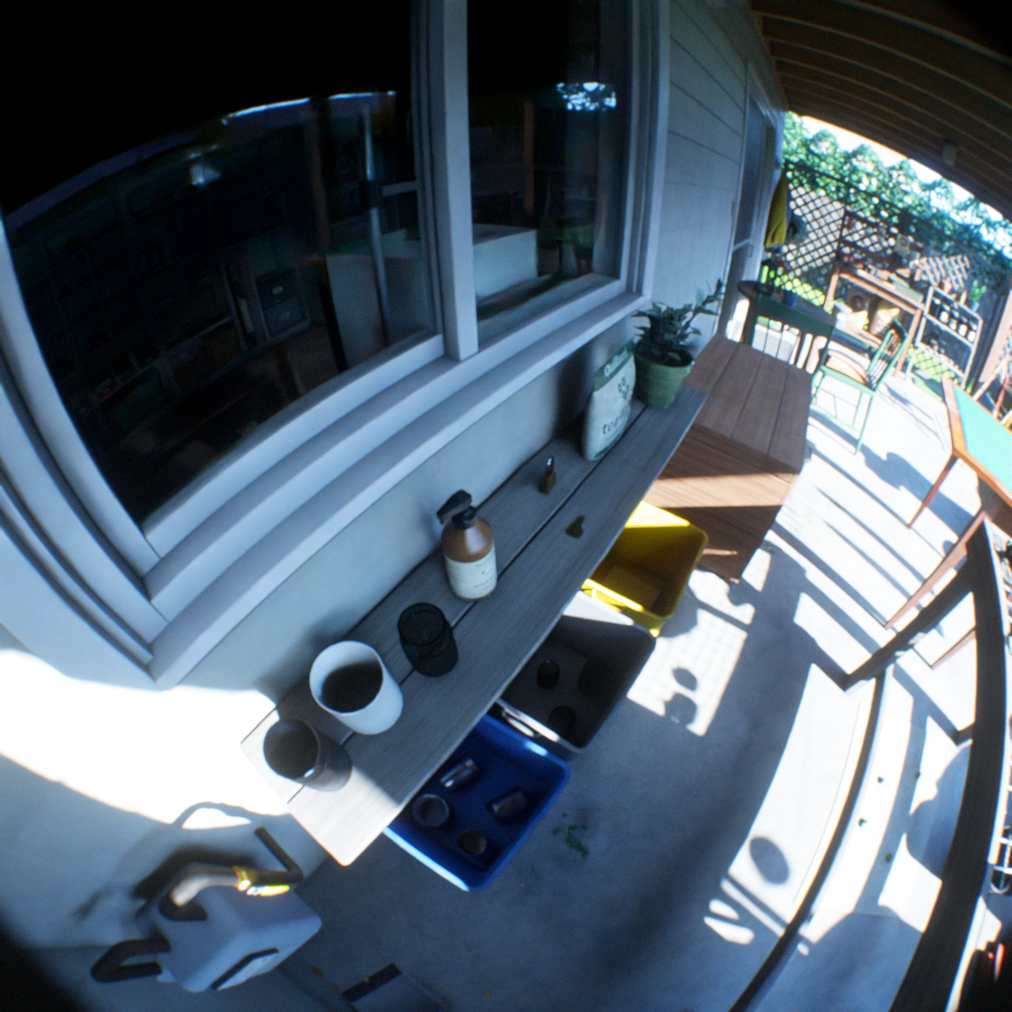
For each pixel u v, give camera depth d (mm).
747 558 1398
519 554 709
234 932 266
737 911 705
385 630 598
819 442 2207
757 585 1539
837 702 1153
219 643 396
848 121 1755
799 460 1103
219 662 399
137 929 229
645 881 837
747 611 1460
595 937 717
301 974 528
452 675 553
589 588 1237
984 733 341
